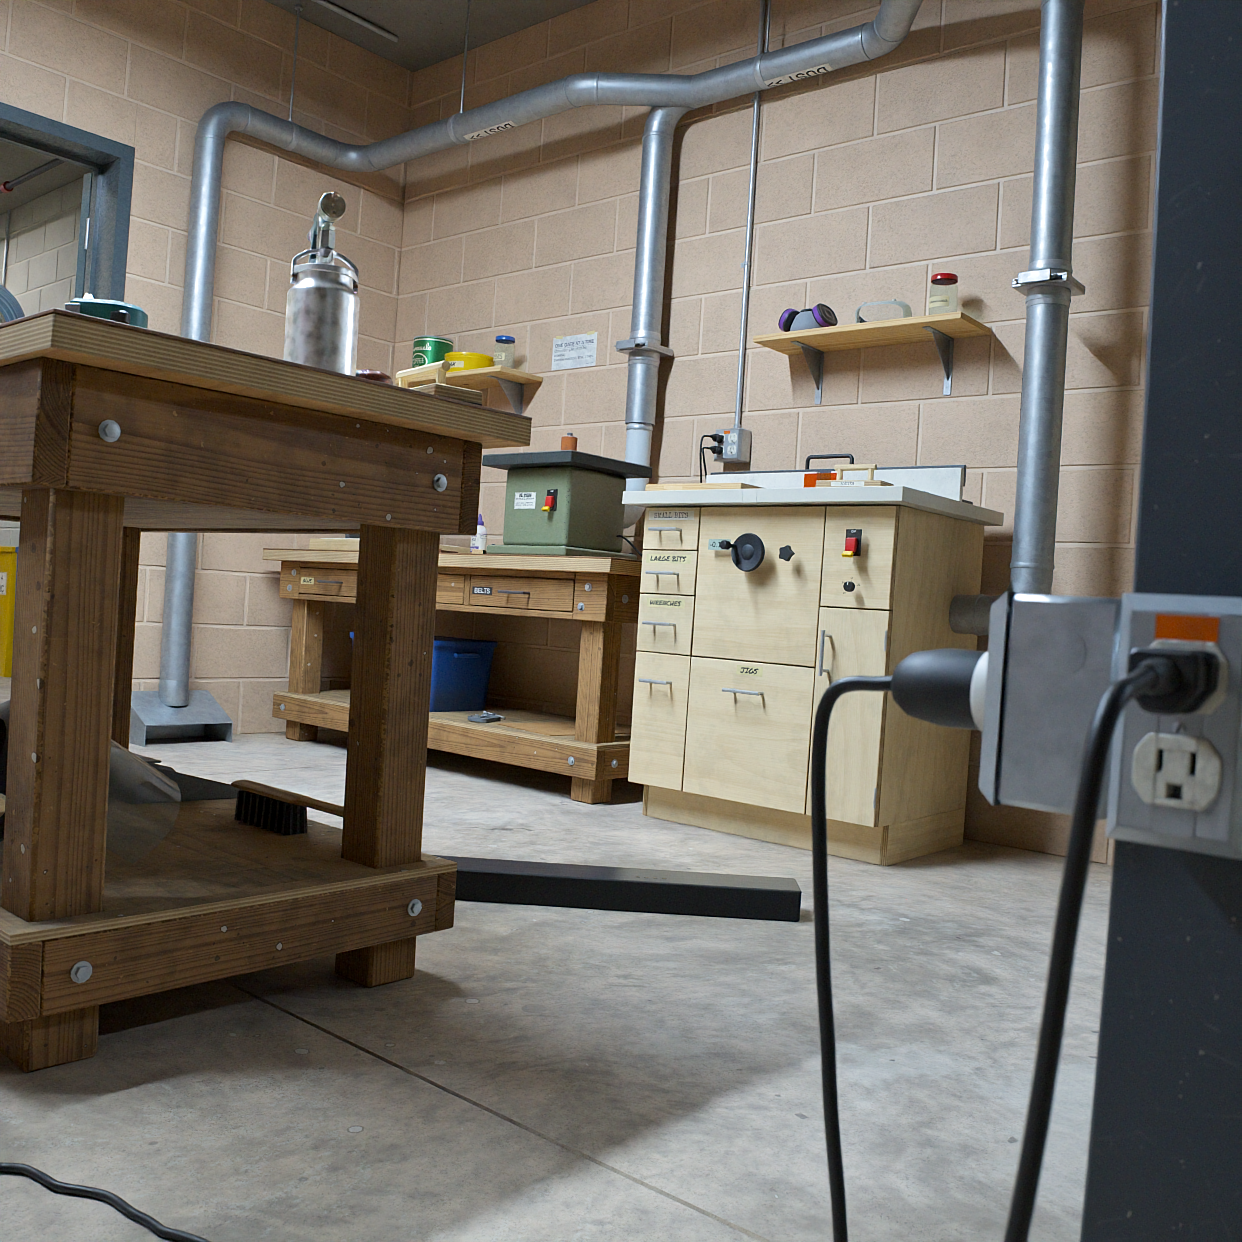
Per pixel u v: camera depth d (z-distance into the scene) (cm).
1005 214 315.4
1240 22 50.1
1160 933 51.3
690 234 386.6
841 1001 175.5
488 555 355.7
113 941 133.4
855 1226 109.3
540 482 350.5
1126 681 39.5
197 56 411.3
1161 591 51.8
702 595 304.9
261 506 145.3
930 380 328.7
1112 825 47.6
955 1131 131.6
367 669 169.8
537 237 433.8
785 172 362.6
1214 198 50.7
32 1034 130.2
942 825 299.0
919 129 333.2
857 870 269.6
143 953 136.3
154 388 133.5
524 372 421.9
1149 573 52.2
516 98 393.4
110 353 124.3
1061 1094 143.8
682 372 387.0
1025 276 278.5
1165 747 45.9
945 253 326.7
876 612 271.6
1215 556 50.3
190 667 424.5
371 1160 116.5
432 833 281.5
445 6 428.8
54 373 124.6
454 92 468.6
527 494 353.9
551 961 186.7
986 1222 111.2
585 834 292.5
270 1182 110.5
